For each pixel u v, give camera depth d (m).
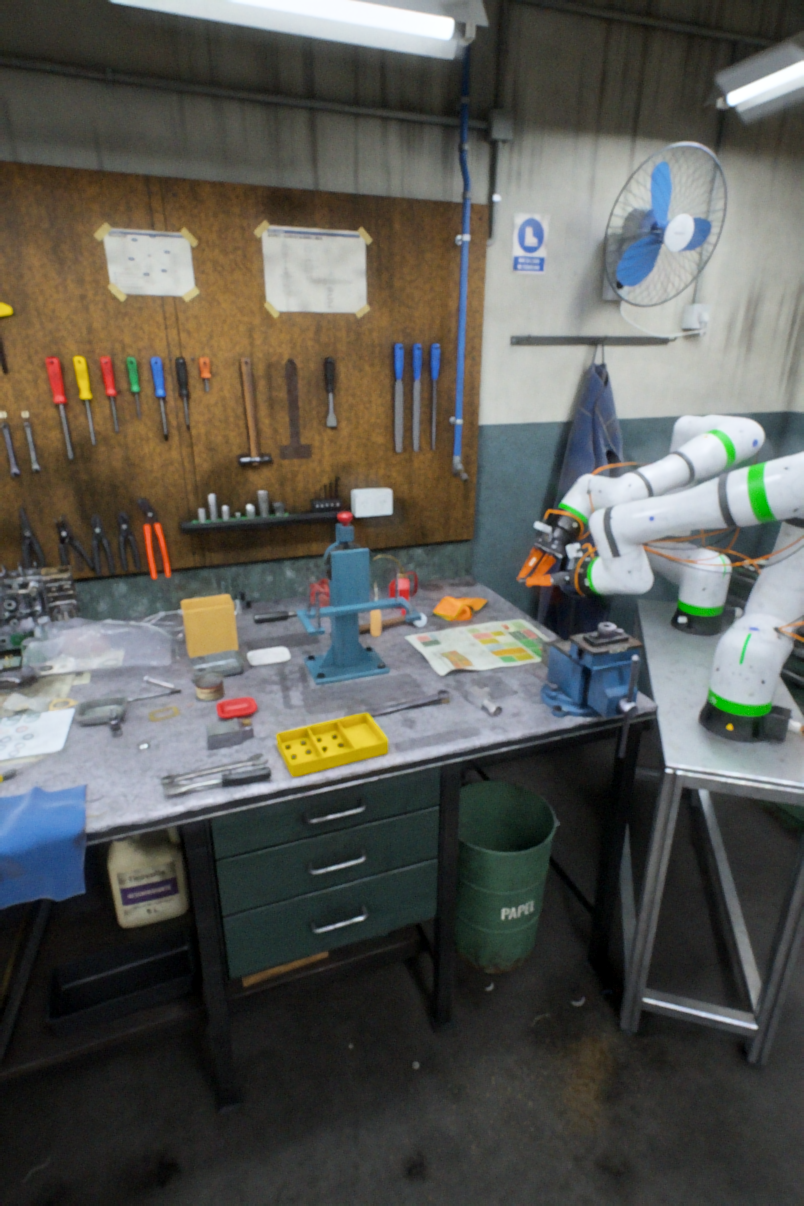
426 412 2.170
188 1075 1.658
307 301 1.925
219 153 1.760
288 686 1.660
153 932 1.812
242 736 1.419
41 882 1.174
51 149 1.640
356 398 2.074
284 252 1.861
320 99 1.799
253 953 1.448
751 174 2.324
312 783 1.309
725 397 2.620
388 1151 1.505
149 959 1.728
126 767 1.340
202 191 1.746
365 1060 1.690
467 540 2.420
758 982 1.750
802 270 2.538
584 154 2.097
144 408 1.875
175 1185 1.448
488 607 2.169
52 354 1.755
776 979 1.569
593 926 1.904
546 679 1.699
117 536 1.968
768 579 1.583
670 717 1.628
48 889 1.180
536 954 1.981
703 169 2.255
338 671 1.711
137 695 1.616
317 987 1.725
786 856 2.371
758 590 1.609
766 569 1.595
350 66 1.797
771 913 2.134
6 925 1.838
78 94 1.623
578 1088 1.632
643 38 2.041
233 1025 1.776
